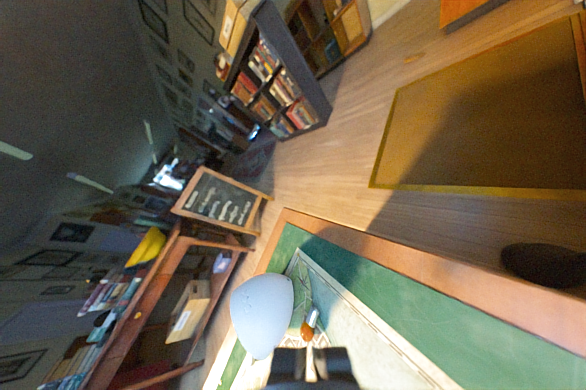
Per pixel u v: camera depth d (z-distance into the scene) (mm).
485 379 107
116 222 5190
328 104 1584
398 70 1178
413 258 167
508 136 556
